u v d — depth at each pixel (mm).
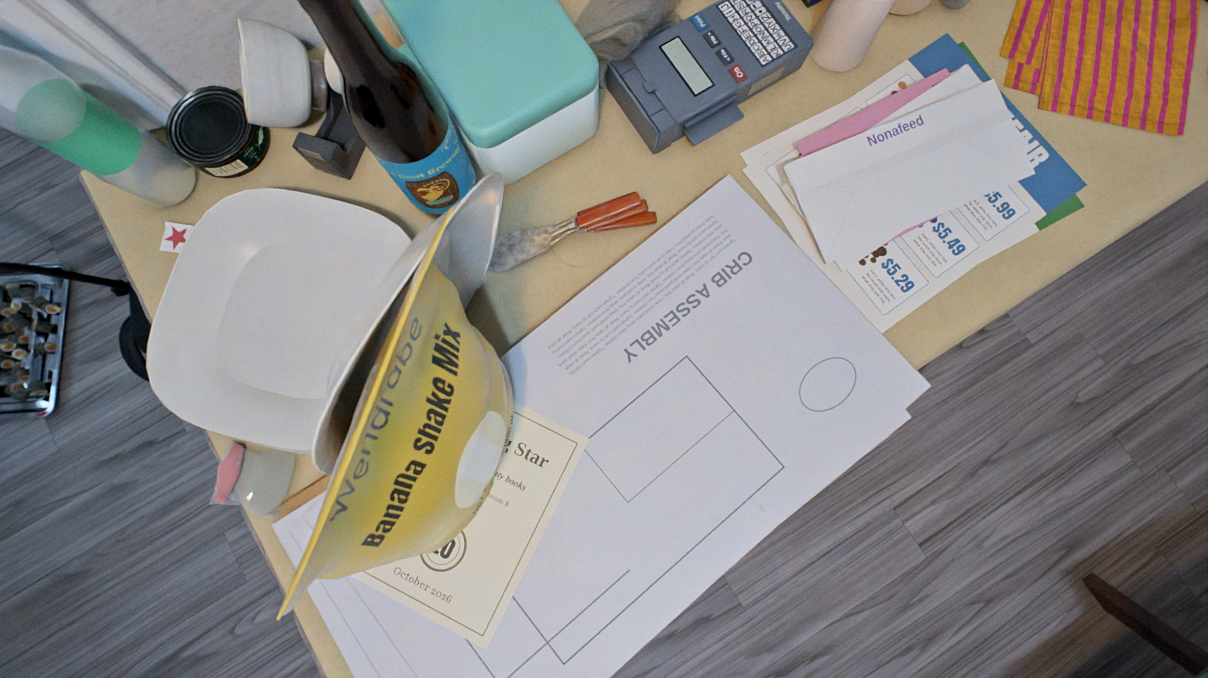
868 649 1291
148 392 1415
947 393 1394
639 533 449
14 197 1514
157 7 449
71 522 1360
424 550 372
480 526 450
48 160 1532
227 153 498
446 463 320
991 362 1407
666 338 479
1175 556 1320
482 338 381
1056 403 1387
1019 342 1415
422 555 446
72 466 1384
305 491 469
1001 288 500
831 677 1281
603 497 454
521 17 447
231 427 448
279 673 1295
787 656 1290
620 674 1287
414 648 434
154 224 519
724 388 471
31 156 1535
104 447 1392
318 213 480
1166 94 526
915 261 504
